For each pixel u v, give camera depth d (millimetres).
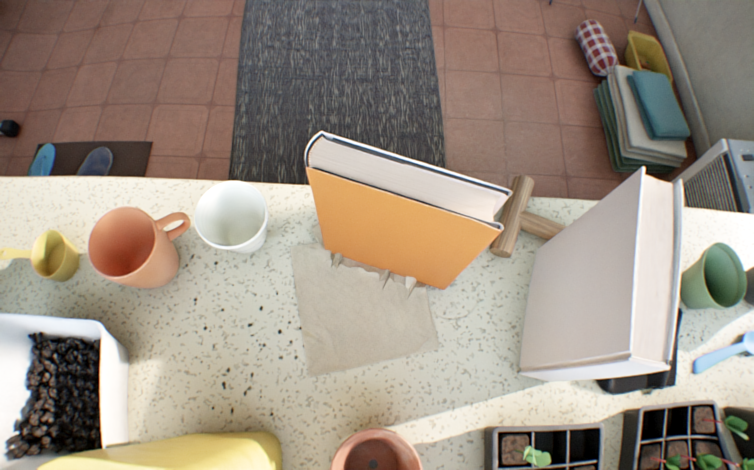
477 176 1468
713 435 476
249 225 574
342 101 1533
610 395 530
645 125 1354
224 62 1573
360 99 1539
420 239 419
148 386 511
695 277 525
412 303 556
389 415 514
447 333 547
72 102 1503
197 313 542
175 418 501
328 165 358
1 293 532
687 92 1576
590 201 614
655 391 531
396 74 1579
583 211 609
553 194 1459
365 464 491
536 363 487
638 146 1346
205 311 543
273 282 558
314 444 500
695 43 1494
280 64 1572
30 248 556
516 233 569
